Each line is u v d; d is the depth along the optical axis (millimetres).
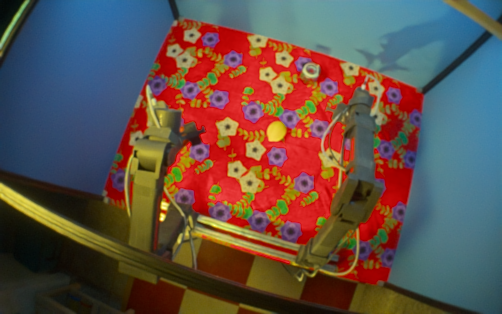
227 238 1032
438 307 632
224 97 1143
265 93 1149
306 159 1104
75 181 865
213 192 1077
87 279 1791
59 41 597
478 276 541
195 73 1161
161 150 576
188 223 923
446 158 877
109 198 1058
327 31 1038
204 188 1079
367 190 703
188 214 905
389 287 953
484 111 695
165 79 1155
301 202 1075
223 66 1168
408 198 1082
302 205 1073
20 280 1243
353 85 1162
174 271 350
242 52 1181
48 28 537
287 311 339
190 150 1104
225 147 1108
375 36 967
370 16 880
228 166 1095
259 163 1099
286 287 1813
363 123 790
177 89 1147
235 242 1027
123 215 1878
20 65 493
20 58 485
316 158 1105
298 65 1174
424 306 1260
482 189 640
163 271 347
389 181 1093
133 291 1788
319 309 339
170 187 1078
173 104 1136
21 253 1533
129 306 1767
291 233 1055
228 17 1130
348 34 1012
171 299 1786
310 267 952
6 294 1027
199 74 1160
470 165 727
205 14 1147
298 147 1112
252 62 1173
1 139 499
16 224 1839
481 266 545
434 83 1059
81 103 785
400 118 1141
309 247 883
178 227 812
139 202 586
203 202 1070
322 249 840
